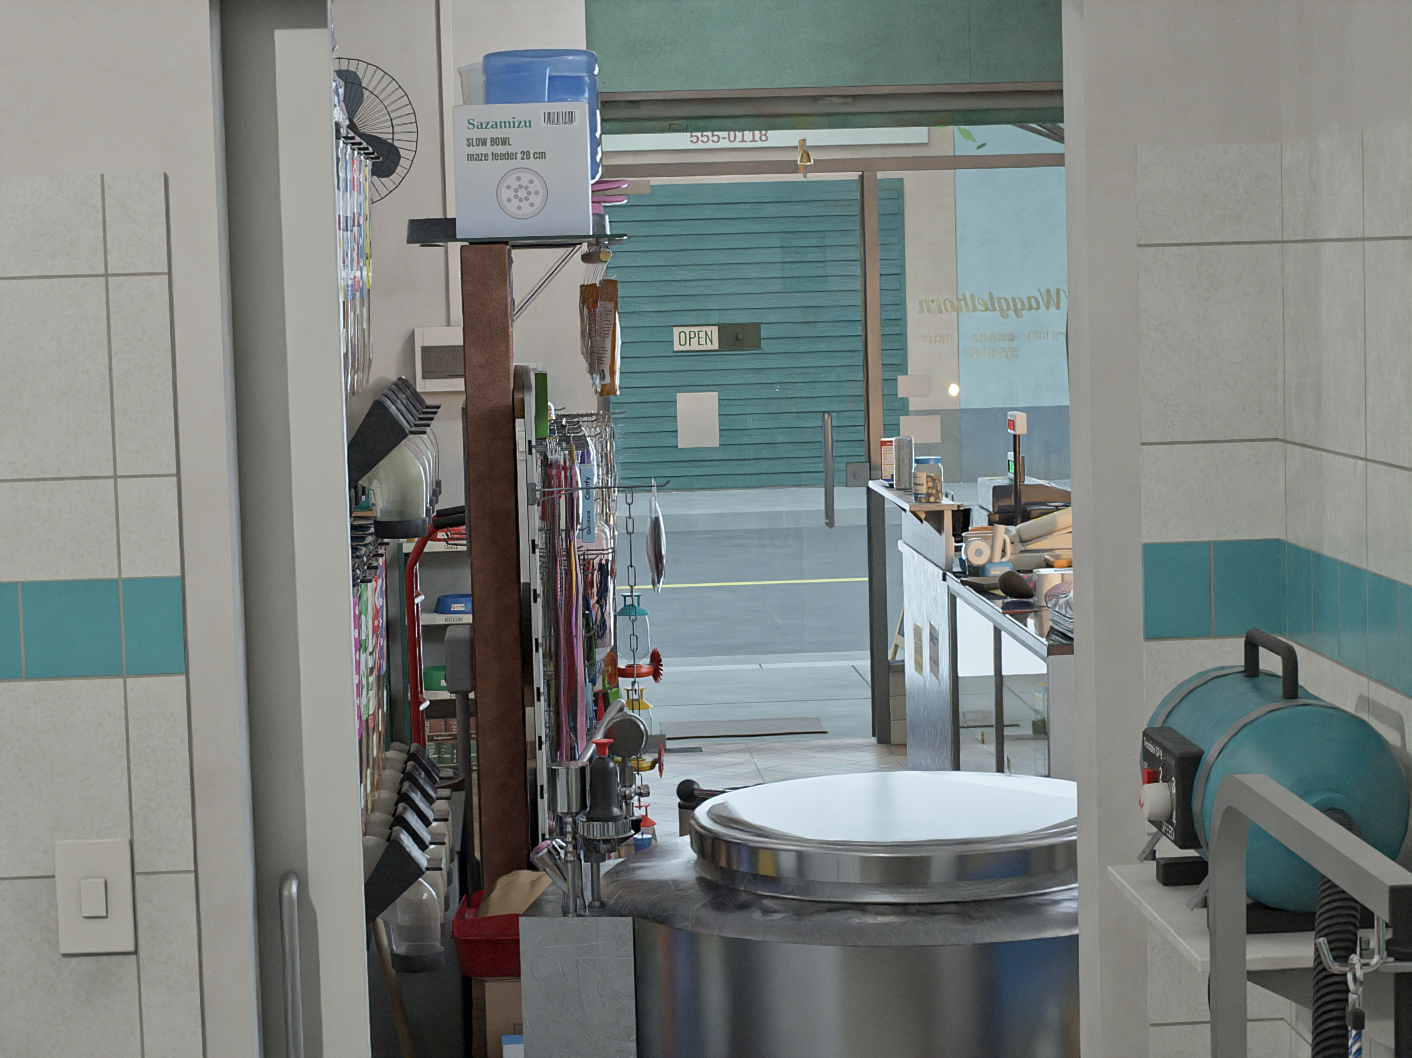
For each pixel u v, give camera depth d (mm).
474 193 6915
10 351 3056
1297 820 1971
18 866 3101
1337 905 2433
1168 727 2767
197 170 3061
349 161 5202
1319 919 2441
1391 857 2583
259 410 3218
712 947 4243
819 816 4483
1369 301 2784
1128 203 3121
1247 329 3129
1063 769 7002
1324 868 1905
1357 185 2810
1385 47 2738
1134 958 3190
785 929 4171
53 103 3047
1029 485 9242
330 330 3215
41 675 3086
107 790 3100
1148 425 3132
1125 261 3126
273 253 3204
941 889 4251
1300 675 3081
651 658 6355
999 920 4163
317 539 3233
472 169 6910
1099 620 3157
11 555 3073
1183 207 3115
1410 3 2656
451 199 11154
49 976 3113
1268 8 3112
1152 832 3169
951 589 8556
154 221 3053
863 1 11248
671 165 11263
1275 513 3148
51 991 3114
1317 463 2987
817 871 4275
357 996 3278
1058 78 11317
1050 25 11298
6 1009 3113
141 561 3082
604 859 4456
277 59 3187
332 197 3203
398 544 10989
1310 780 2537
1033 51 11302
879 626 11459
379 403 4992
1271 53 3116
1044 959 4156
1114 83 3109
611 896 4452
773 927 4181
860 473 11406
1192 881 2807
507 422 6277
